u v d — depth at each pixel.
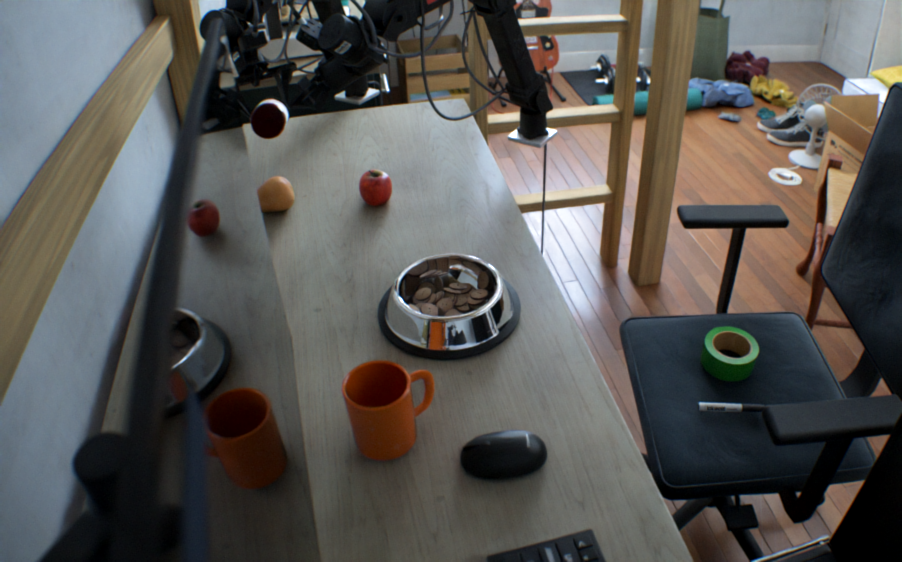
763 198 2.824
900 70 2.939
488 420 0.867
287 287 1.083
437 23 1.178
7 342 0.607
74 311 0.868
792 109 3.329
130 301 1.108
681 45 1.825
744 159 3.119
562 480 0.792
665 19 1.793
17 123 0.748
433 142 1.518
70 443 0.787
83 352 0.879
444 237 1.207
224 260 0.361
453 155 1.466
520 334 1.003
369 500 0.761
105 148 0.960
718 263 2.430
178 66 1.496
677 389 1.299
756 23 4.160
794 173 3.017
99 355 0.935
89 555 0.347
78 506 0.772
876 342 1.159
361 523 0.735
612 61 4.057
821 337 2.104
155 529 0.155
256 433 0.353
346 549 0.707
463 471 0.800
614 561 0.702
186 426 0.210
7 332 0.610
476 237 1.208
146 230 1.249
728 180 2.944
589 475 0.798
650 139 2.024
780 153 3.189
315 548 0.497
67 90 0.912
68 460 0.772
